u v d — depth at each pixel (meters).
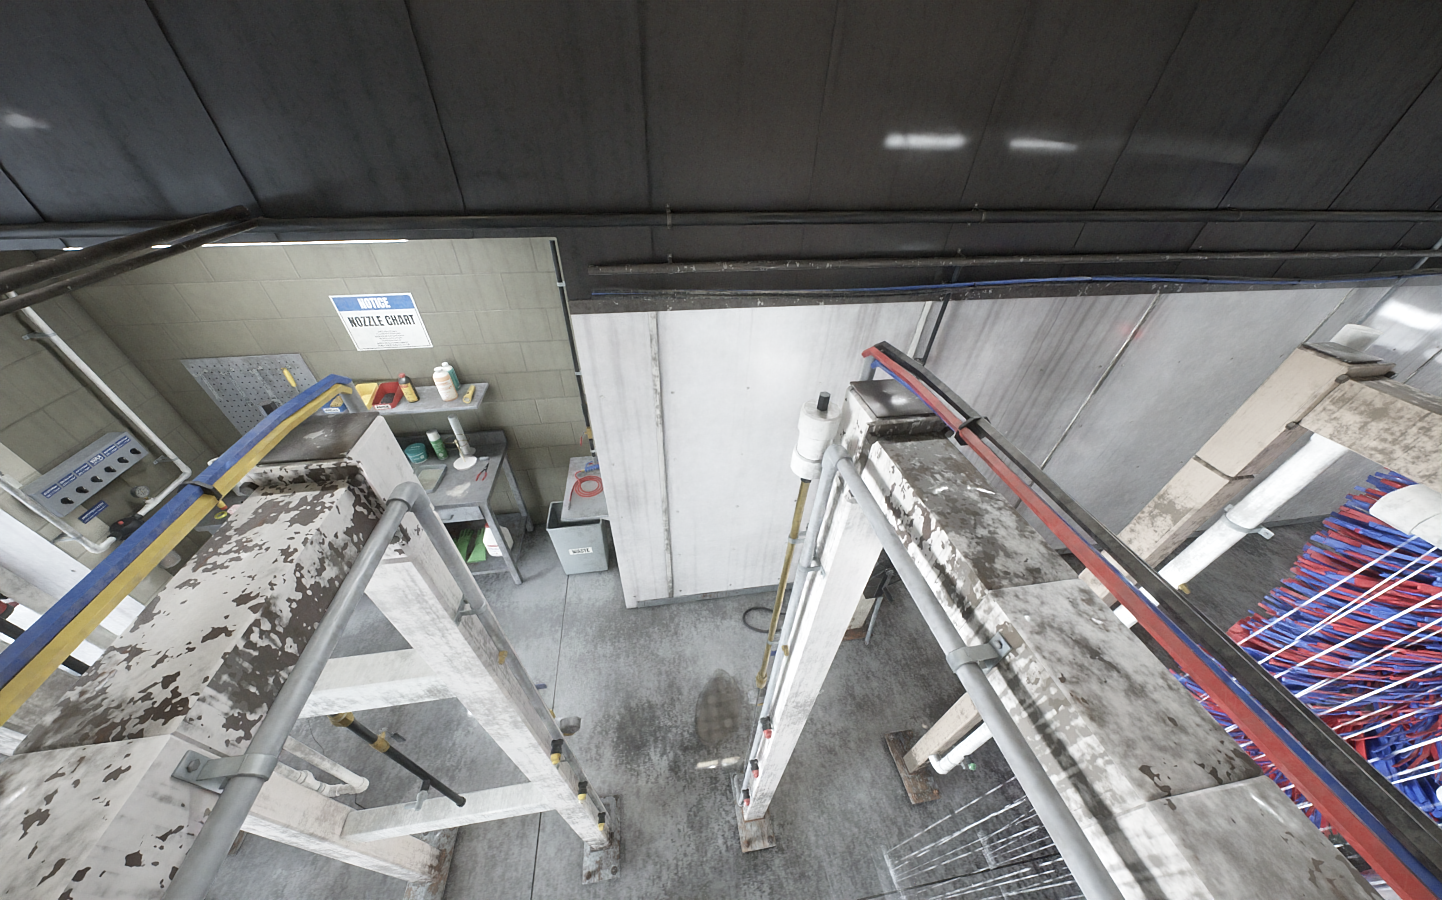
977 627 0.412
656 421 2.052
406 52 1.157
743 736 2.434
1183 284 2.005
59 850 0.244
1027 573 0.409
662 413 2.035
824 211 1.533
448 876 1.963
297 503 0.459
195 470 2.639
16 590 0.680
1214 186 1.738
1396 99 1.624
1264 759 1.919
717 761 2.338
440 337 2.525
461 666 0.800
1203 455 0.944
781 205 1.543
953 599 0.443
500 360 2.670
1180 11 1.357
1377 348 2.505
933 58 1.340
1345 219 1.850
